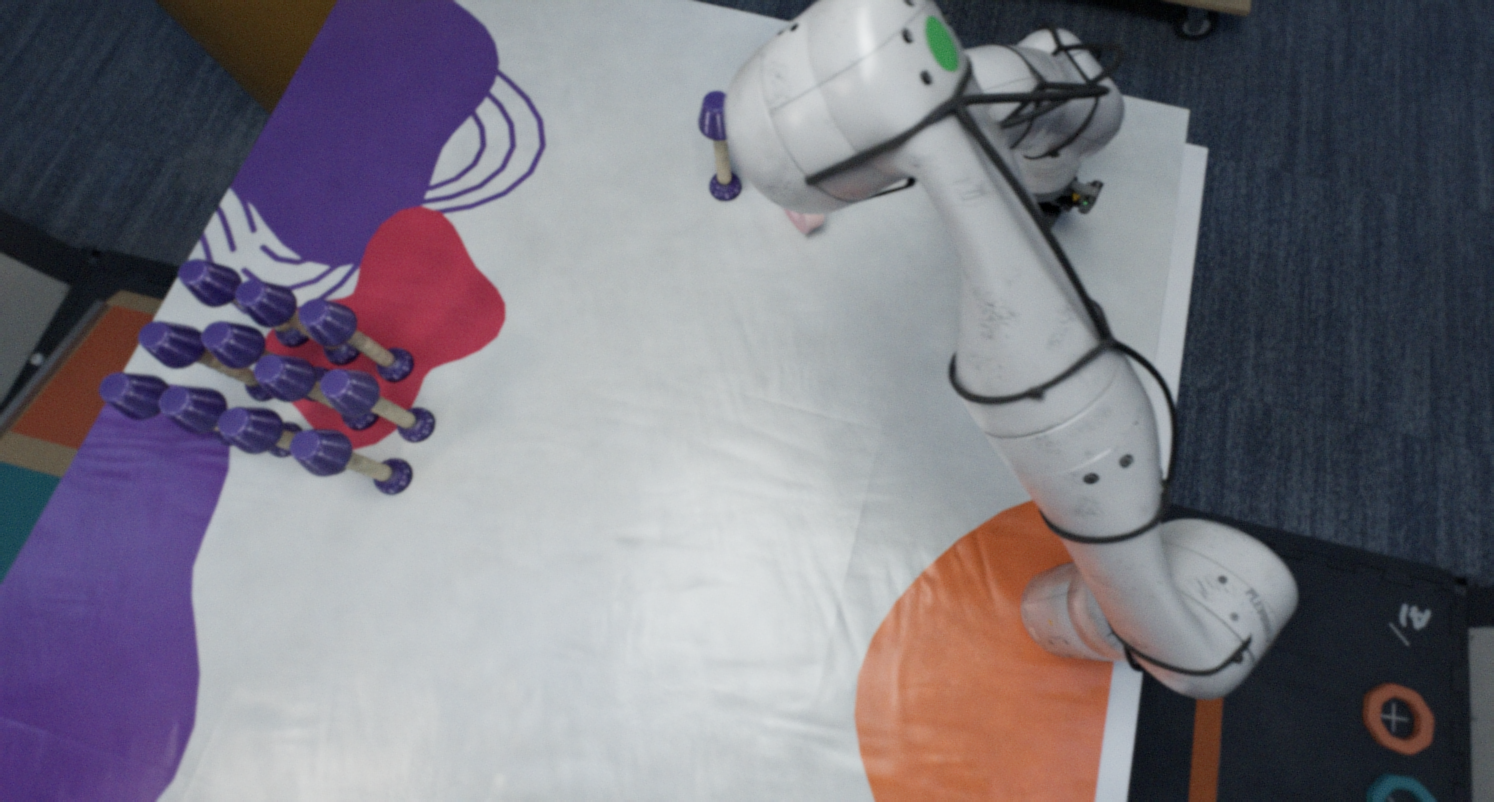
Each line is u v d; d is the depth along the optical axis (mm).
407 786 757
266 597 814
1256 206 1825
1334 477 1623
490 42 1038
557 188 967
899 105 327
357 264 935
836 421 872
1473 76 1939
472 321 911
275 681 788
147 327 730
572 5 1057
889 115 328
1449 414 1665
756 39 1038
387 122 998
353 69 1025
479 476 853
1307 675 1492
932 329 906
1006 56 483
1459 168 1856
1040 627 751
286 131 995
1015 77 478
